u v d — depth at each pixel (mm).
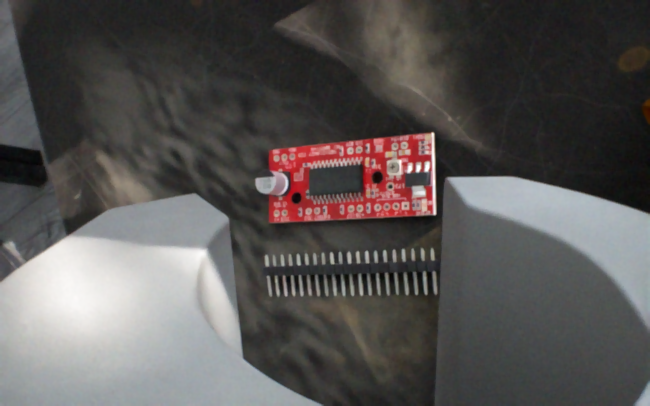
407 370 183
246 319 206
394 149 186
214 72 217
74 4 250
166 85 226
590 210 91
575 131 167
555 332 82
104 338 61
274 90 207
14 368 57
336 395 192
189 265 76
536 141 171
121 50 237
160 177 225
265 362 203
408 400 182
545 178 170
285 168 201
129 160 231
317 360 195
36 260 84
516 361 92
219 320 87
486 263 95
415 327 183
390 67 190
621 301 66
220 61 217
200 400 53
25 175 1277
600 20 165
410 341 183
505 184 112
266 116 207
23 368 57
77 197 242
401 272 185
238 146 211
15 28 265
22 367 57
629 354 64
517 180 115
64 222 244
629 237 78
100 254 83
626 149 161
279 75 206
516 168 173
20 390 54
